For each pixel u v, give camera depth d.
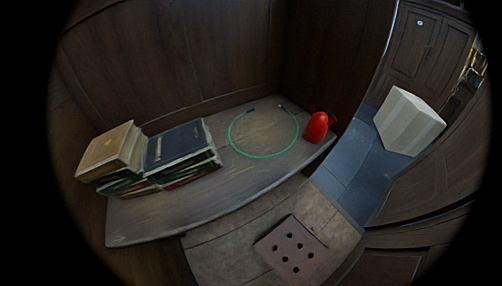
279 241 0.272
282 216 0.460
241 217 0.447
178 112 0.350
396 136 0.683
